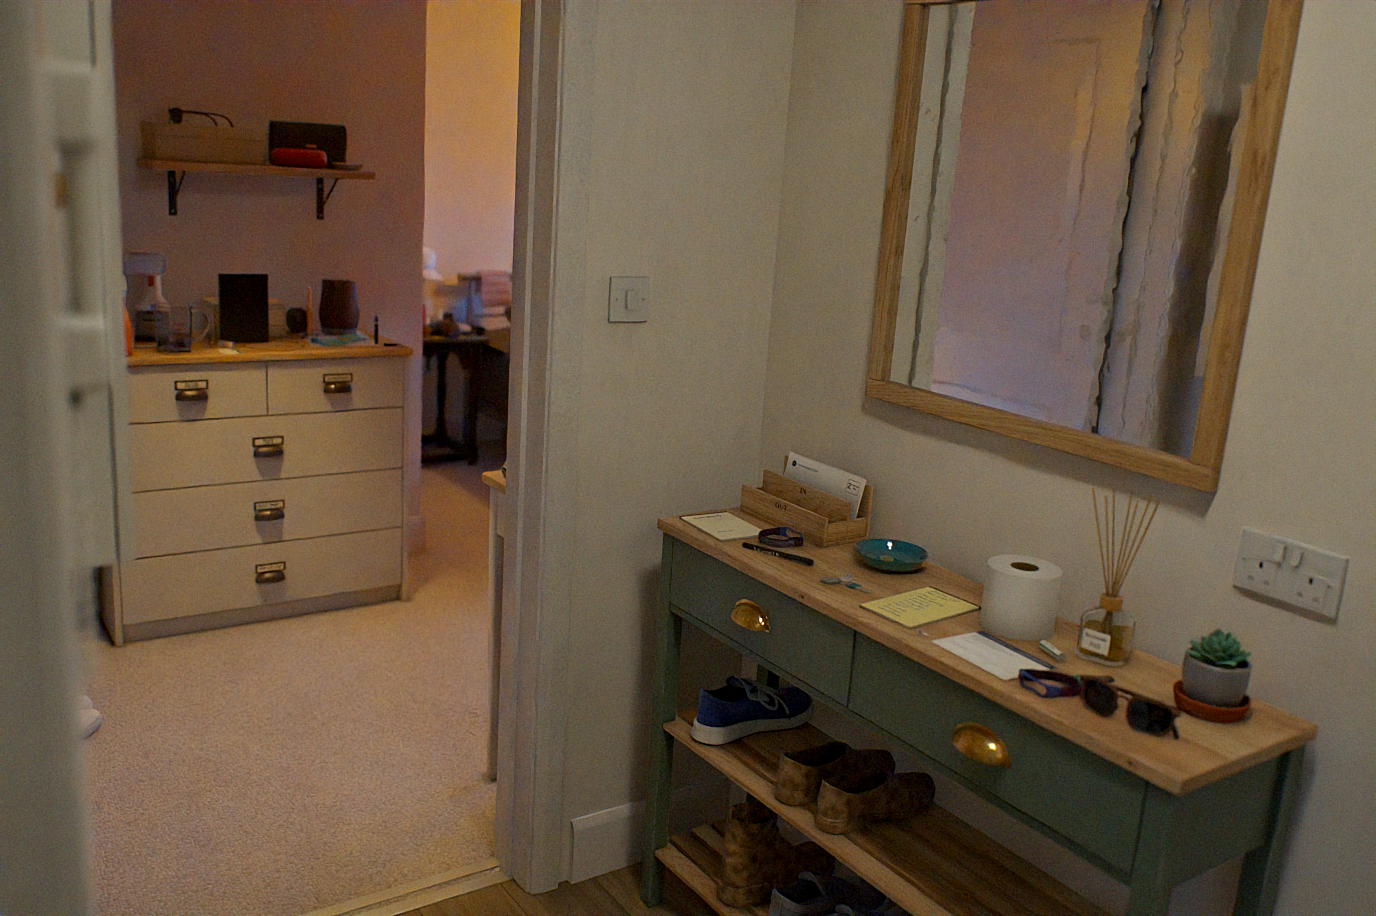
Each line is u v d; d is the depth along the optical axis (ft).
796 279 7.904
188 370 11.277
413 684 11.125
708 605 7.175
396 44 13.148
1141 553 5.928
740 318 8.016
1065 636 5.992
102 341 2.452
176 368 11.212
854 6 7.253
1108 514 6.067
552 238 7.083
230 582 11.976
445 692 11.007
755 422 8.301
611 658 8.069
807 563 6.786
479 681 11.281
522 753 7.990
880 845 6.502
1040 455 6.387
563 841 8.203
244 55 12.301
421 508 16.480
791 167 7.852
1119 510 6.012
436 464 18.786
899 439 7.243
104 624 11.987
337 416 12.202
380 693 10.900
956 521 6.919
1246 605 5.497
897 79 7.012
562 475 7.449
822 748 7.115
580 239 7.135
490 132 19.375
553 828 8.060
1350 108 4.941
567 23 6.784
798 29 7.684
